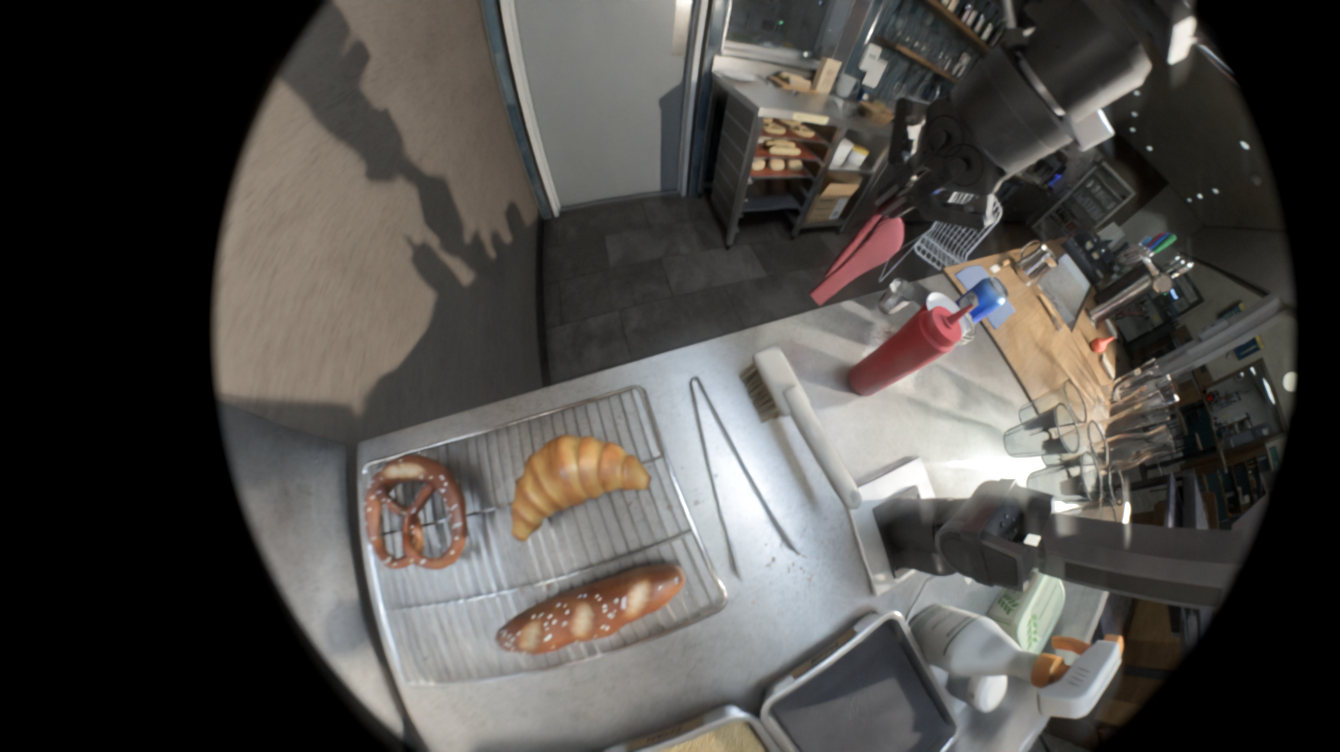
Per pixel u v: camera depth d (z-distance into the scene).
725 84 1.154
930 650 0.183
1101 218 3.333
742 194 1.401
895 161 0.210
